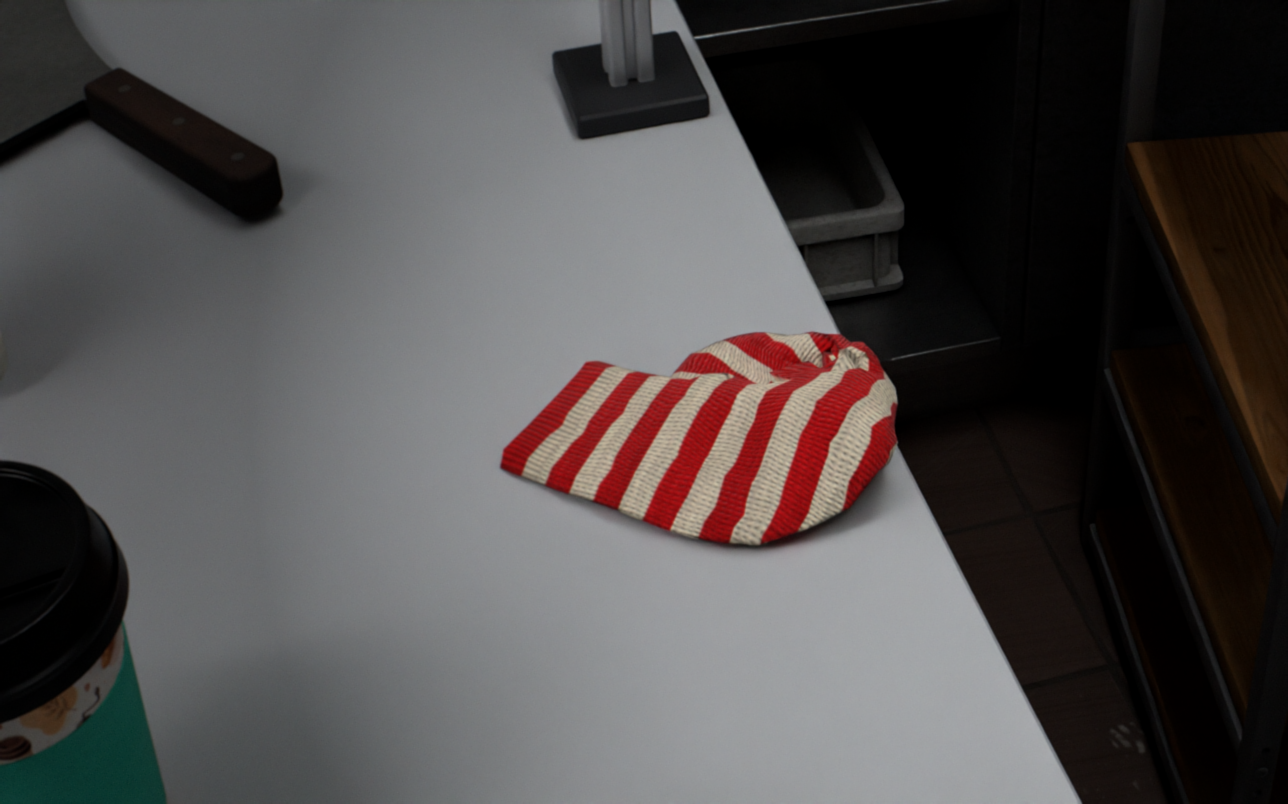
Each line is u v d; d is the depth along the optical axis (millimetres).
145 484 745
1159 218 1667
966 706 707
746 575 742
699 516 747
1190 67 1931
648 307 846
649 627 719
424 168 904
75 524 547
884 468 789
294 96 938
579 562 739
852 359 787
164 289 828
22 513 549
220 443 765
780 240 886
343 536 736
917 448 2148
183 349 802
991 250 2029
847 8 1781
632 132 936
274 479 754
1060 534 2076
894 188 2049
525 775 666
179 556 720
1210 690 1855
